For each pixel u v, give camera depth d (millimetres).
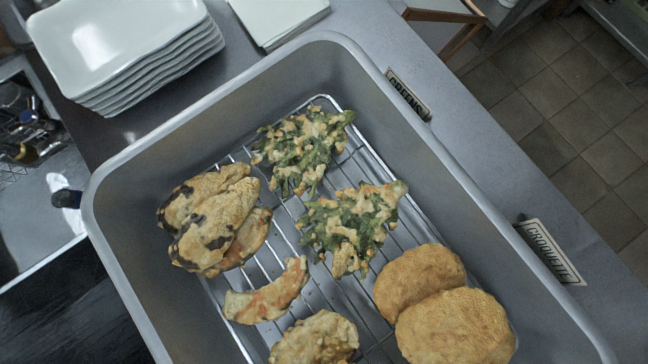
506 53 1396
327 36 277
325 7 361
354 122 336
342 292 306
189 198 283
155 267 274
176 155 292
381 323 299
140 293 243
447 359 229
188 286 294
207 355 260
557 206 317
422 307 238
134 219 290
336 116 300
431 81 350
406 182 316
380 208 284
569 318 227
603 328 293
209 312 295
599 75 1359
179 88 360
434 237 313
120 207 281
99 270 360
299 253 316
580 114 1326
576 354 237
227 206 267
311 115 306
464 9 928
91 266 361
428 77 351
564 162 1287
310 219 286
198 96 357
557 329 245
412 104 311
